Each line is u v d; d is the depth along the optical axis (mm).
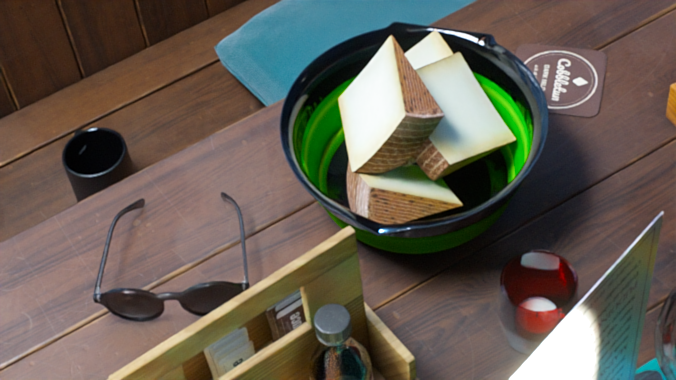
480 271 1198
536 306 1144
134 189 1300
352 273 1020
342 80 1261
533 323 1133
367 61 1263
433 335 1160
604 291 841
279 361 1037
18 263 1255
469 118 1202
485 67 1241
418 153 1191
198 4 1842
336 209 1123
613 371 960
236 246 1243
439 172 1182
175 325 1193
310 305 1012
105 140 1629
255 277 1218
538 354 801
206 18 1869
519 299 1175
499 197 1112
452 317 1170
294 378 1068
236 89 1776
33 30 1715
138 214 1279
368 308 1083
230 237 1251
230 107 1756
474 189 1251
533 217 1232
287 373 1057
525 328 1131
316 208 1263
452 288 1189
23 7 1682
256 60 1684
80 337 1194
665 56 1345
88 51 1790
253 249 1239
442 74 1211
